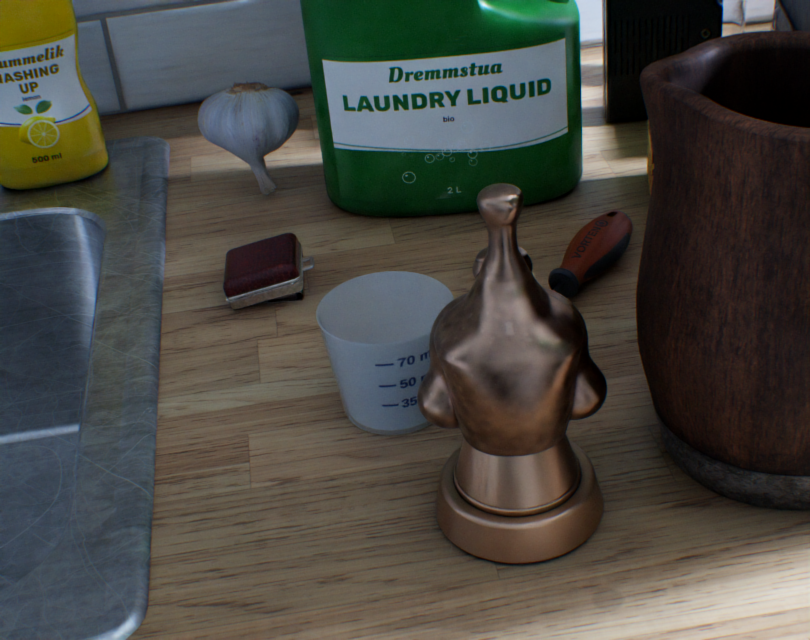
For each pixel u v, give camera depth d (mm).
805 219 474
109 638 523
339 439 623
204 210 842
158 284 760
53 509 867
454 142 774
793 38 538
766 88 550
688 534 545
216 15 961
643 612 510
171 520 585
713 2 842
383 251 774
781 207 475
